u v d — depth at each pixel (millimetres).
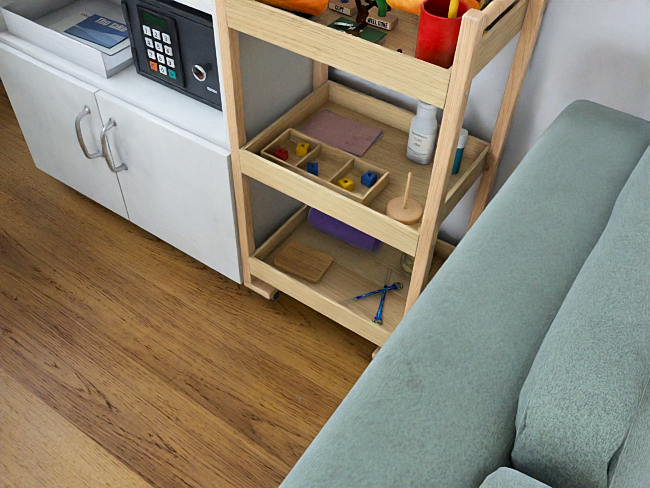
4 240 1705
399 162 1278
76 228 1744
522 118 1221
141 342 1492
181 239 1561
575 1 1034
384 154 1295
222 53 1078
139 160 1445
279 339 1508
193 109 1325
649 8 978
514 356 563
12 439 1317
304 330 1528
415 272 1136
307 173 1198
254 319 1547
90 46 1477
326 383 1429
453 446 503
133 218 1645
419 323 589
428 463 493
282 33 973
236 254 1450
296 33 957
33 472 1270
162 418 1359
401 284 1454
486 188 1293
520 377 549
